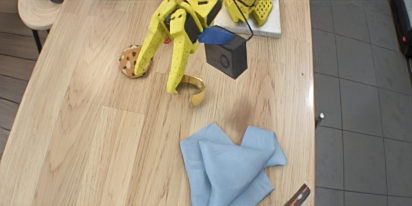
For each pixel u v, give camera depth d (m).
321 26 1.919
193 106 0.567
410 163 1.502
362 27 1.936
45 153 0.517
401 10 1.825
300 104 0.573
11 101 1.639
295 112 0.565
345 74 1.758
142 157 0.522
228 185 0.471
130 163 0.517
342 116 1.633
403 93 1.711
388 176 1.472
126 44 0.626
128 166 0.514
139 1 0.680
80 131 0.539
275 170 0.516
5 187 0.484
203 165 0.505
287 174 0.513
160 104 0.567
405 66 1.808
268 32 0.630
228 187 0.469
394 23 1.976
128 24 0.650
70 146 0.526
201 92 0.540
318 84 1.722
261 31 0.631
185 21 0.381
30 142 0.525
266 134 0.530
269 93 0.582
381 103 1.674
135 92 0.577
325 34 1.890
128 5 0.674
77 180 0.499
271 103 0.573
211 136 0.534
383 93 1.706
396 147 1.547
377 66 1.795
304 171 0.515
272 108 0.568
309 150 0.532
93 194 0.490
